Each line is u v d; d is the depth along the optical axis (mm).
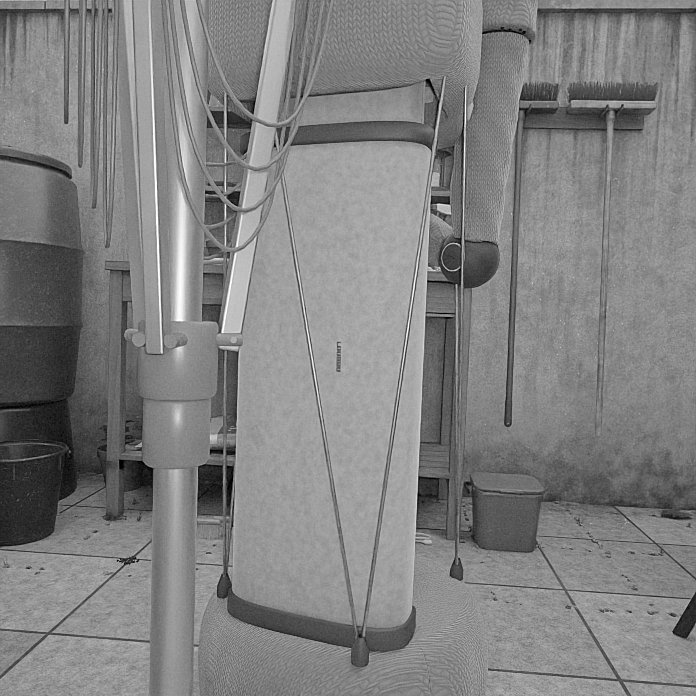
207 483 2453
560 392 2359
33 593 1467
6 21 2456
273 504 991
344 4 851
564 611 1479
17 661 1186
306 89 614
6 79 2468
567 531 2050
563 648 1310
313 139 934
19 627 1311
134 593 1487
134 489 2325
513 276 2241
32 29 2449
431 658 965
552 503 2362
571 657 1276
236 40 912
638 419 2341
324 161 937
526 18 1059
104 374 2500
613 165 2300
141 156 524
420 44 831
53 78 2453
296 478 974
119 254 2469
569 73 2295
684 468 2337
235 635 1003
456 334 1202
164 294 554
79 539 1816
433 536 1955
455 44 845
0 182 1947
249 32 902
